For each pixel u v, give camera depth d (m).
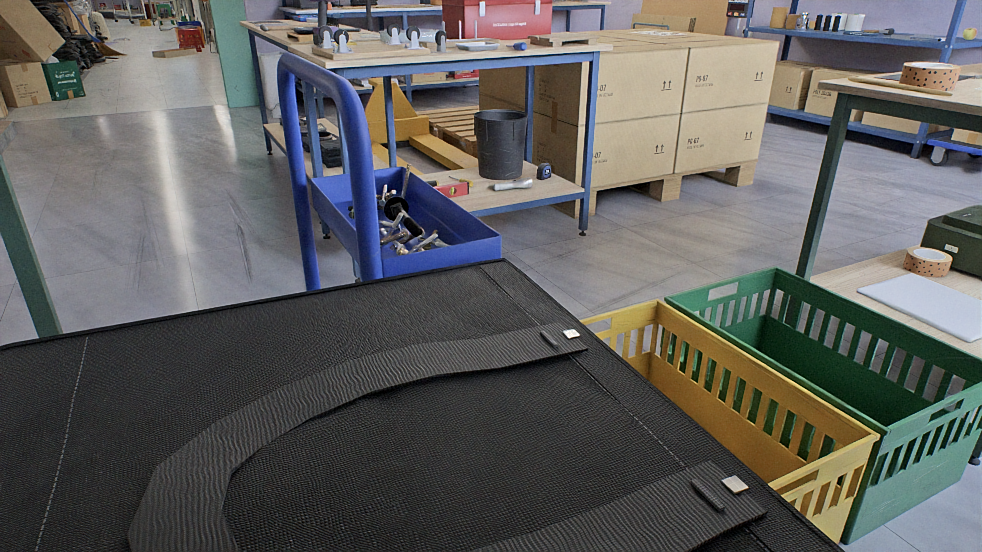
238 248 2.650
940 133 3.998
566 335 0.392
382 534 0.251
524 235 2.772
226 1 5.156
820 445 1.226
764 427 1.391
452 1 2.528
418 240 0.865
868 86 1.498
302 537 0.248
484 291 0.454
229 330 0.395
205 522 0.248
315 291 0.444
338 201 1.038
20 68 5.473
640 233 2.789
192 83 6.736
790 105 4.716
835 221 2.916
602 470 0.290
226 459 0.287
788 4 4.990
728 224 2.886
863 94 1.486
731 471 0.291
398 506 0.265
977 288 1.766
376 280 0.462
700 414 1.520
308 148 3.287
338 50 2.008
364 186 0.649
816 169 3.692
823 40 4.792
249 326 0.400
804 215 2.990
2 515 0.261
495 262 0.499
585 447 0.304
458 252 0.759
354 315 0.419
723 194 3.279
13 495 0.271
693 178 3.538
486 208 2.477
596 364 0.369
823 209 1.692
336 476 0.279
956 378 1.783
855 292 1.747
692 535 0.255
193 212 3.056
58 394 0.333
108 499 0.267
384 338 0.392
